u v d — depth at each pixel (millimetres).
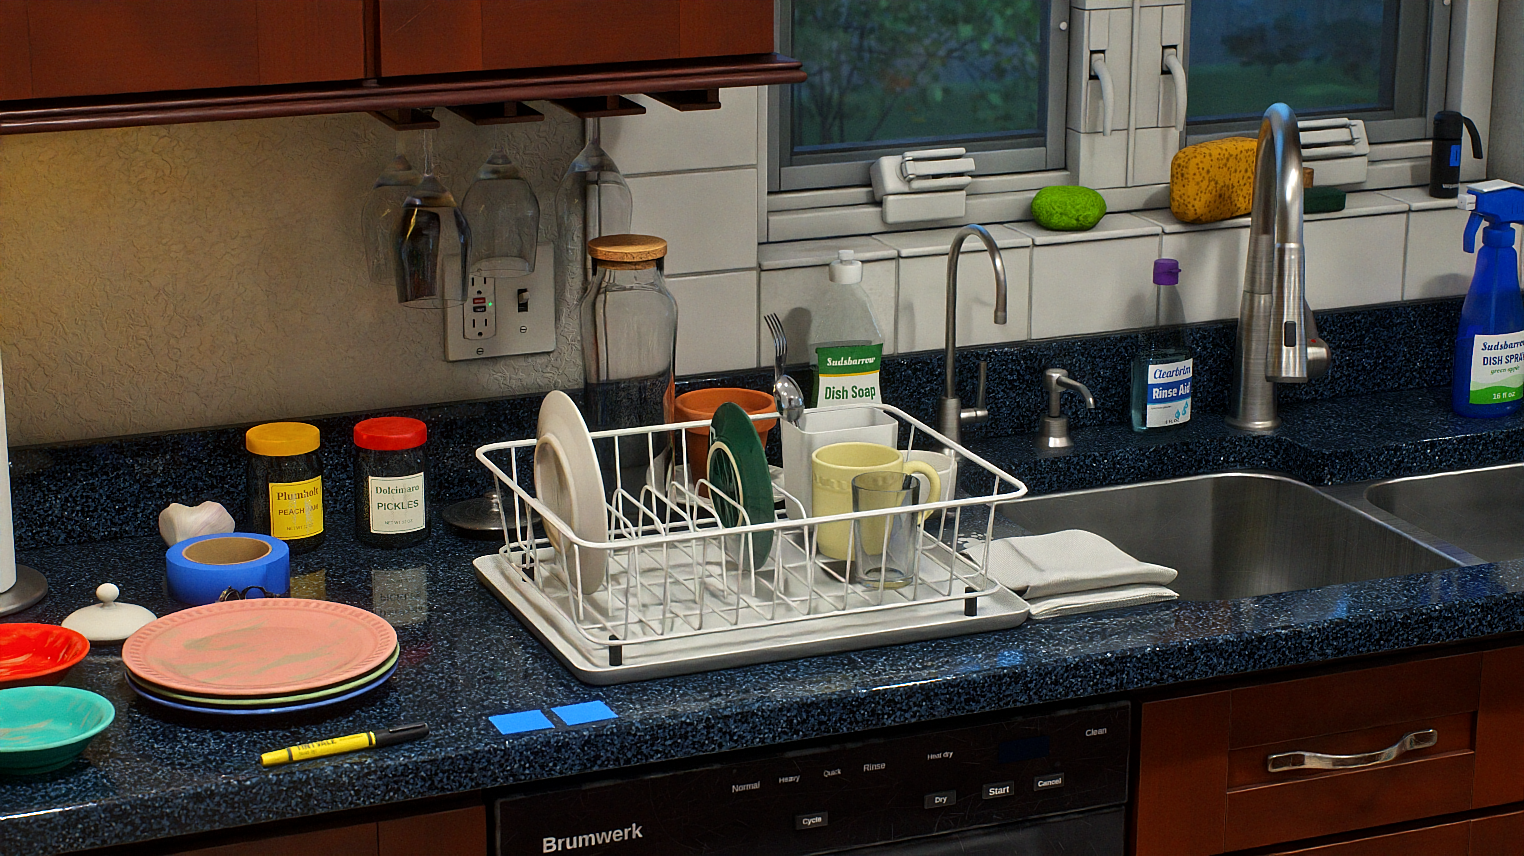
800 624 2723
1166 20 3359
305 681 2498
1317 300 3442
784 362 2898
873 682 2595
